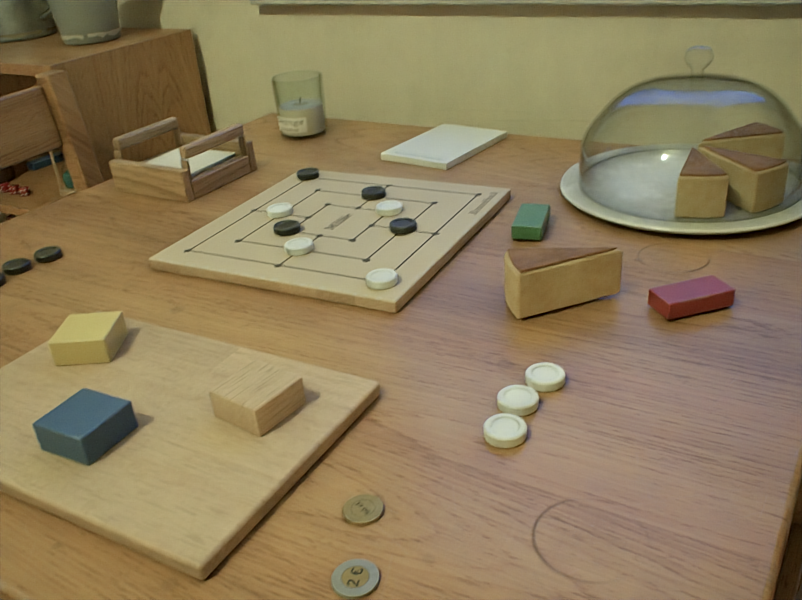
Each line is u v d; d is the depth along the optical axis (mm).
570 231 790
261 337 651
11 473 500
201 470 487
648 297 640
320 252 764
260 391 520
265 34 1352
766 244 728
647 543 422
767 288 656
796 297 639
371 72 1273
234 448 504
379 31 1232
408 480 482
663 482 462
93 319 630
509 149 1037
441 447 507
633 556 415
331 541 442
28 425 545
